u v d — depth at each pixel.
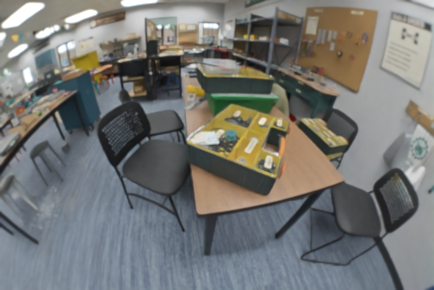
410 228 0.495
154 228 1.070
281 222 1.156
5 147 0.494
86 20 3.451
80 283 0.605
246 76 0.789
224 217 1.191
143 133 1.096
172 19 4.530
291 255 0.931
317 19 1.236
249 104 0.844
